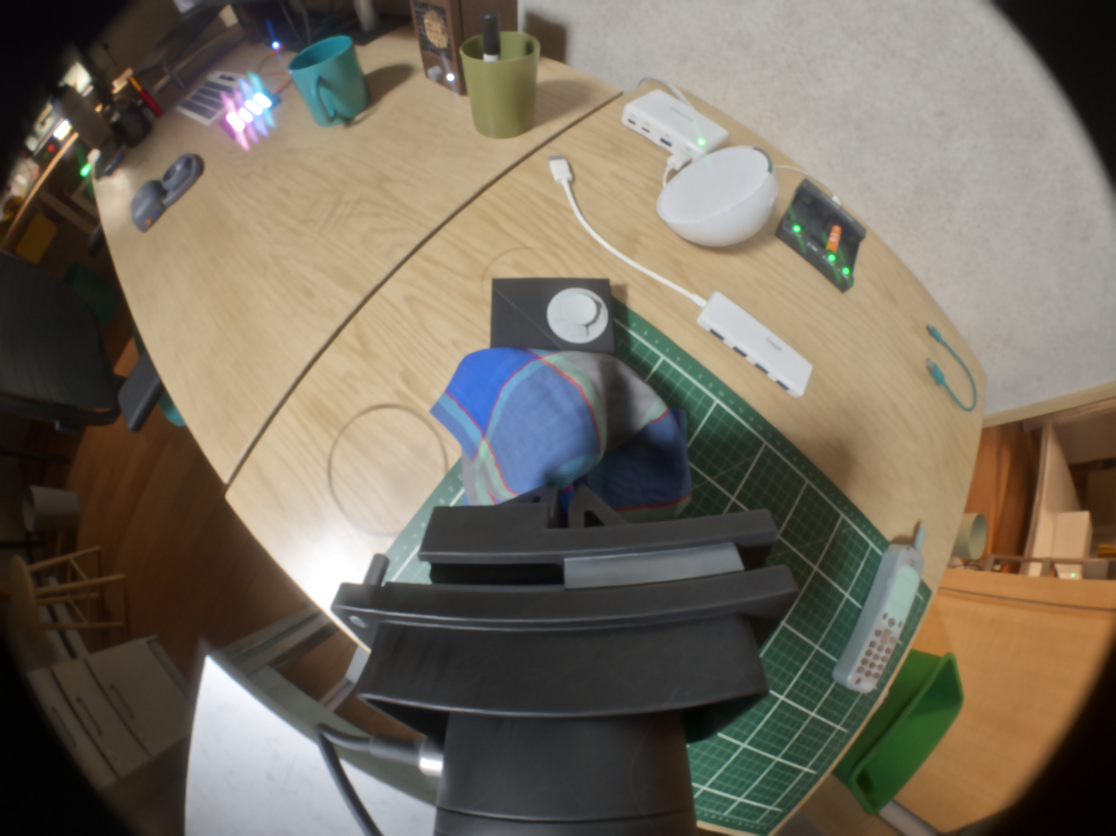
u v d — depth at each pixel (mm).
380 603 70
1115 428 597
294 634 327
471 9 227
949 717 432
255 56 356
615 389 214
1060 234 123
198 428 242
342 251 281
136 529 803
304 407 235
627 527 84
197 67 359
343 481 228
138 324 252
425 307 255
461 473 233
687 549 80
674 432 211
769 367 253
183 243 274
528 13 328
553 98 336
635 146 301
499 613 68
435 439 238
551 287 234
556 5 301
